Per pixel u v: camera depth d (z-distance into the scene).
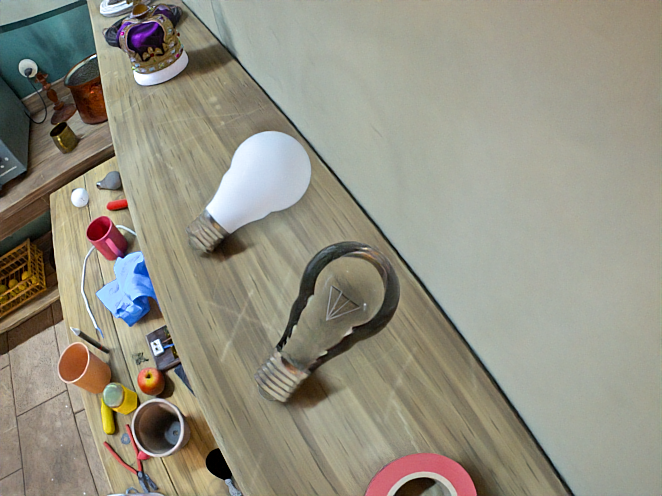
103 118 1.271
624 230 0.101
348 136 0.268
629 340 0.115
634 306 0.108
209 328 0.258
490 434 0.212
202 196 0.317
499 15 0.104
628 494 0.144
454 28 0.126
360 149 0.261
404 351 0.243
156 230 0.302
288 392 0.217
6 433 1.498
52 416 1.546
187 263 0.285
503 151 0.140
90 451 1.466
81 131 1.278
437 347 0.243
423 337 0.247
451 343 0.244
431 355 0.241
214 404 0.231
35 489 1.370
